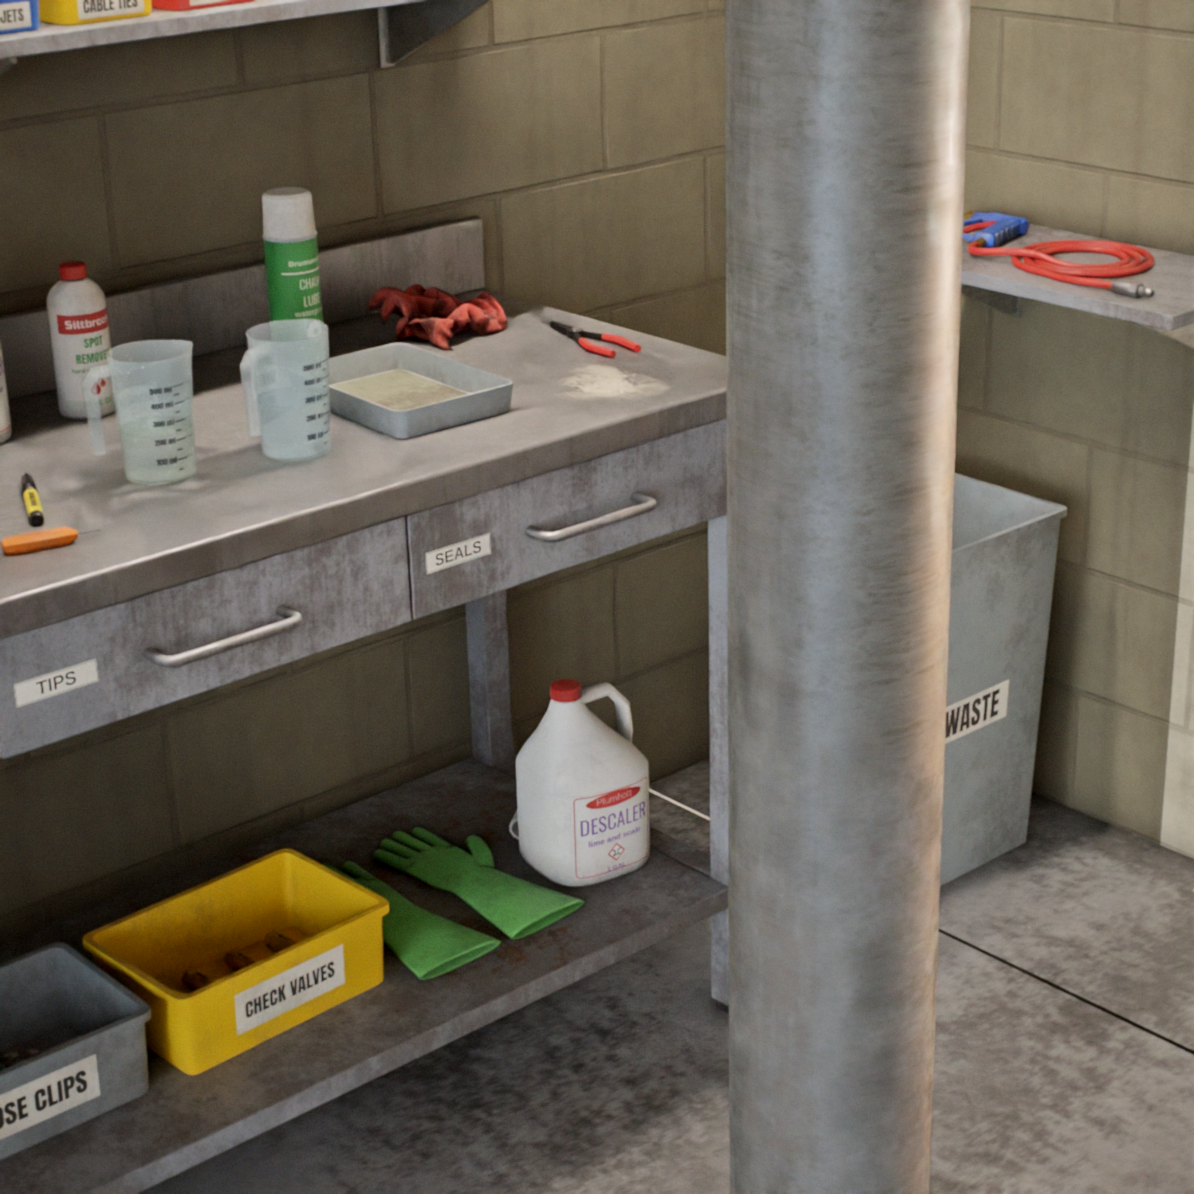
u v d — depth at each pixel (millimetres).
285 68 2978
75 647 2284
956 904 3423
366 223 3129
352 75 3050
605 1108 2963
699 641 3797
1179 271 3164
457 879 3083
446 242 3177
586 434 2648
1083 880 3480
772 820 1085
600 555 2733
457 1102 2983
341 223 3101
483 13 3164
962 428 3656
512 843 3207
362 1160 2873
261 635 2377
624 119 3385
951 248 994
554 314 3108
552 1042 3107
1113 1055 3048
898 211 968
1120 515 3465
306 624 2468
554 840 3064
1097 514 3497
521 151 3273
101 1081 2614
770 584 1041
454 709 3475
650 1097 2984
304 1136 2922
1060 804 3709
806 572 1029
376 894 2860
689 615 3764
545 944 2954
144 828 3153
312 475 2517
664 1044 3096
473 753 3461
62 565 2282
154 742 3126
